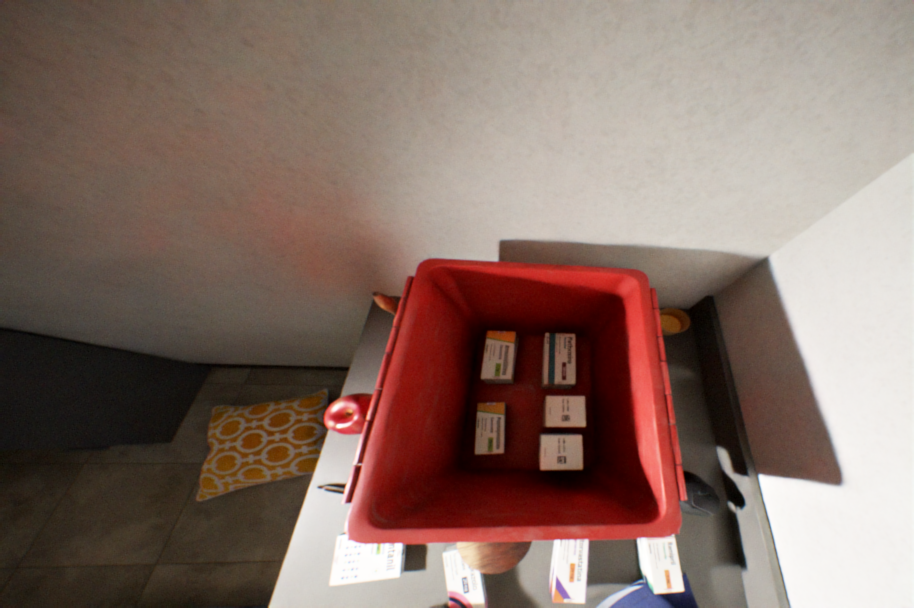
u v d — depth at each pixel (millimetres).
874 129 253
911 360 267
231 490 1096
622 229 384
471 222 374
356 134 262
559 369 487
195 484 1151
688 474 484
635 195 328
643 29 191
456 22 188
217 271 501
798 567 368
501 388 525
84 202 346
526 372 542
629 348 381
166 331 835
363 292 576
